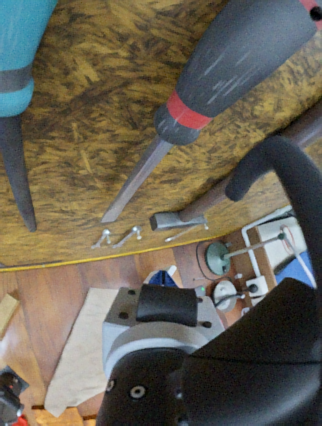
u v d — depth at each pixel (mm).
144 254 604
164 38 59
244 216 530
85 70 63
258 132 142
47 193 140
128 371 63
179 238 552
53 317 388
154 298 110
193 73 62
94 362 382
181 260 667
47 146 95
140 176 125
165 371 62
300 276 883
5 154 68
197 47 58
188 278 650
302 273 910
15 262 320
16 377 249
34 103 67
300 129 125
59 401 268
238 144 154
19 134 65
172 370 62
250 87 63
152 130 113
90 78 68
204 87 63
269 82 91
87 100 78
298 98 108
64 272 454
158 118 86
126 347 78
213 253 730
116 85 76
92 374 362
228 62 52
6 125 55
